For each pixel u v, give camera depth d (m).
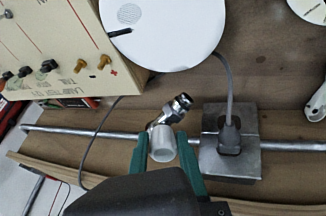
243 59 0.233
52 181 0.566
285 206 0.191
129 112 0.410
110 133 0.347
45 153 0.418
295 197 0.208
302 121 0.266
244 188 0.239
